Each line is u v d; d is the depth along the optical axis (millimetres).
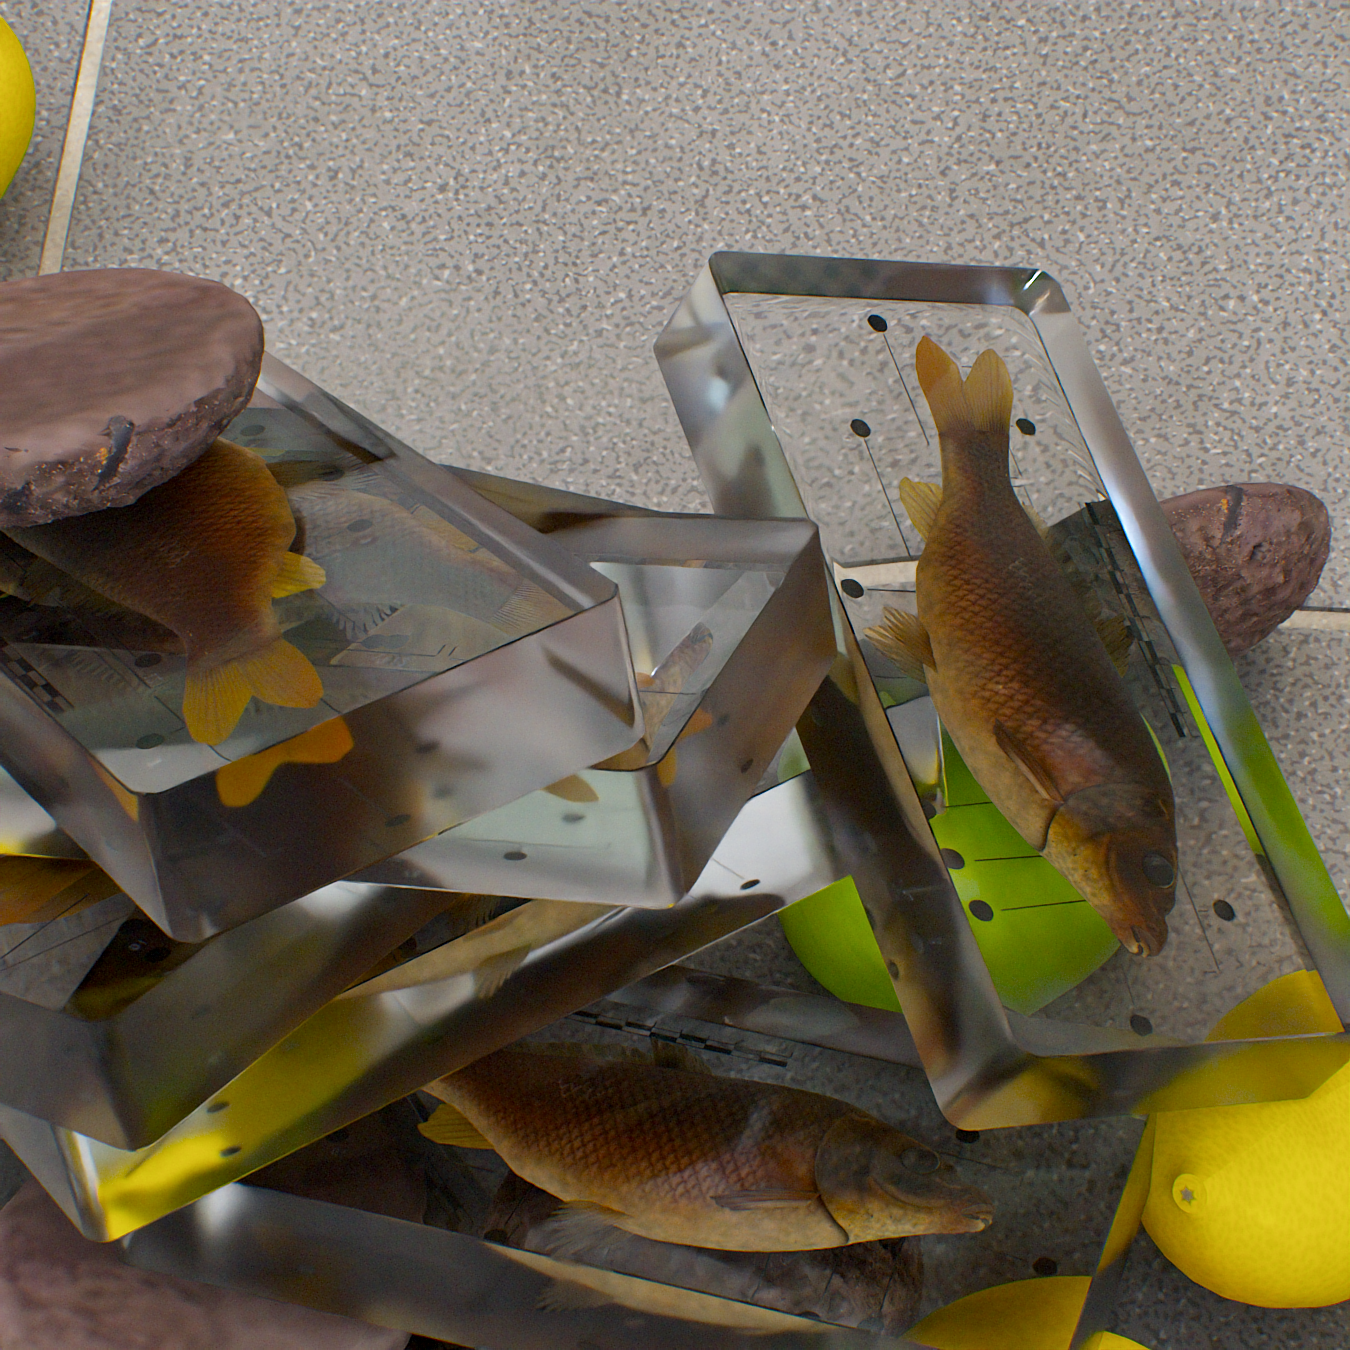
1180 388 728
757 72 776
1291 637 695
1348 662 692
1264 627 658
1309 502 644
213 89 777
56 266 753
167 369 515
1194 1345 618
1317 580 659
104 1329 566
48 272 752
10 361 526
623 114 771
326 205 759
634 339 738
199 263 751
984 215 754
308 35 784
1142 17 782
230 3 790
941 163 762
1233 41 778
